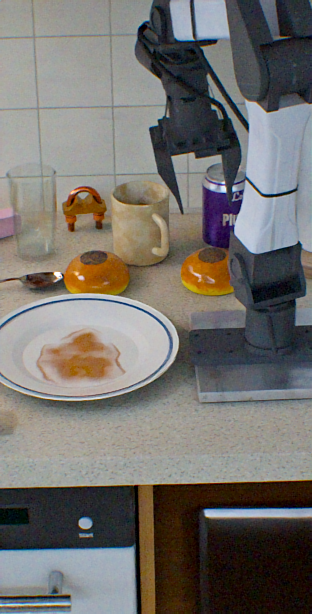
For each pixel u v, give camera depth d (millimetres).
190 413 1769
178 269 2070
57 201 2209
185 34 1808
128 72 2108
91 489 1748
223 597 2060
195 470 1706
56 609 1768
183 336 1918
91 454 1701
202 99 1897
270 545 2155
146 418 1761
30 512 1763
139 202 2108
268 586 2078
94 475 1707
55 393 1779
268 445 1711
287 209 1750
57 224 2191
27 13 2059
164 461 1699
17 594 1778
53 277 2040
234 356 1829
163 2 1835
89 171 2185
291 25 1658
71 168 2182
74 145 2164
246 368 1823
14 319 1925
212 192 2044
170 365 1820
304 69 1639
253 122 1699
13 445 1717
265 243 1765
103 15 2064
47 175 2187
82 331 1922
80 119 2143
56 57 2094
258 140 1703
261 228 1753
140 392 1808
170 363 1825
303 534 2175
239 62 1655
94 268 1998
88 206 2141
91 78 2111
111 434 1734
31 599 1767
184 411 1772
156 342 1879
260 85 1623
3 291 2024
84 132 2153
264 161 1704
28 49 2086
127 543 1791
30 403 1791
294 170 1722
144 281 2042
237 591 2070
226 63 2104
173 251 2115
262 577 2094
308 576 2095
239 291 1807
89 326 1932
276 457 1700
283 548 2148
